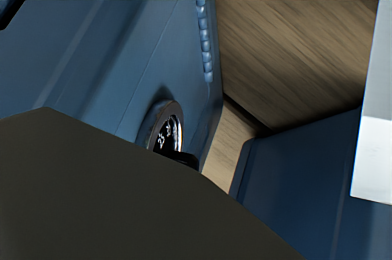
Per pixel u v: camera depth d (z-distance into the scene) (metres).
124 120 0.174
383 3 0.152
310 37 0.246
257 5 0.245
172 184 0.057
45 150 0.063
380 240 0.209
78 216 0.050
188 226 0.050
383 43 0.153
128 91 0.173
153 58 0.189
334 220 0.225
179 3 0.205
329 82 0.261
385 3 0.152
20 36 0.176
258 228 0.051
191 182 0.058
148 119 0.189
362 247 0.205
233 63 0.277
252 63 0.272
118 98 0.167
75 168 0.059
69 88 0.155
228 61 0.277
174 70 0.212
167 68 0.204
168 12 0.195
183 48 0.218
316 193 0.242
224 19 0.258
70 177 0.057
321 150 0.256
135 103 0.181
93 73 0.157
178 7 0.205
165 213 0.052
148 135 0.186
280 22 0.247
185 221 0.051
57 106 0.152
